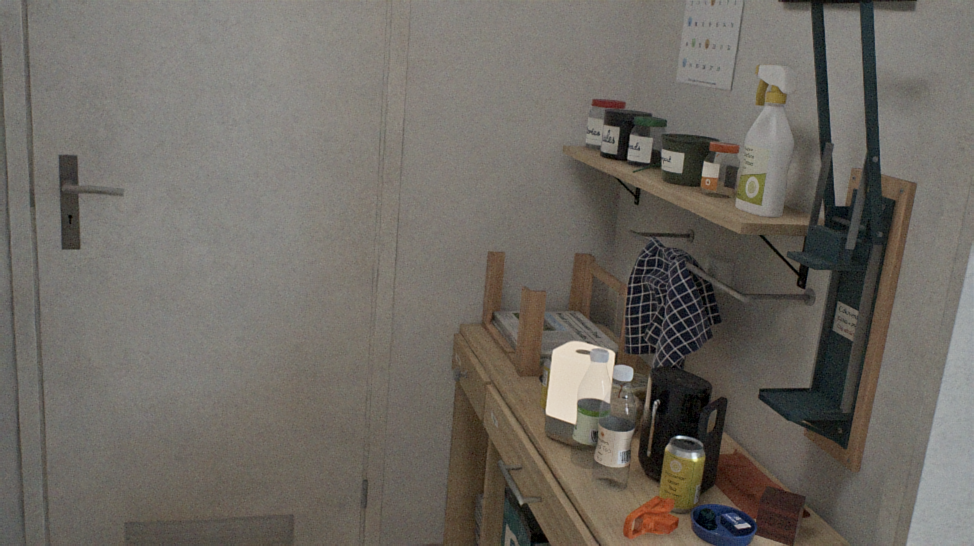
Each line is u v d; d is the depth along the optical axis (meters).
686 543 1.442
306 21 2.128
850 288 1.485
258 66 2.129
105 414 2.255
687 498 1.519
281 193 2.218
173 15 2.057
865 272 1.449
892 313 1.419
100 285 2.172
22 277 2.138
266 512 2.426
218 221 2.199
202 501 2.375
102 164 2.103
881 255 1.414
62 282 2.150
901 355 1.398
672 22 2.170
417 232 2.353
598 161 2.107
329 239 2.275
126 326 2.212
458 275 2.411
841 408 1.475
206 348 2.273
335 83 2.180
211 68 2.105
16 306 2.151
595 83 2.363
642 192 2.320
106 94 2.066
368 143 2.236
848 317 1.488
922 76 1.363
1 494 2.272
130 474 2.310
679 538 1.455
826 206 1.489
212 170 2.165
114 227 2.145
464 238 2.388
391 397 2.456
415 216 2.341
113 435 2.274
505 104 2.321
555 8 2.287
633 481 1.631
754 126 1.577
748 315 1.823
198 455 2.340
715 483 1.647
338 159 2.229
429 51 2.240
